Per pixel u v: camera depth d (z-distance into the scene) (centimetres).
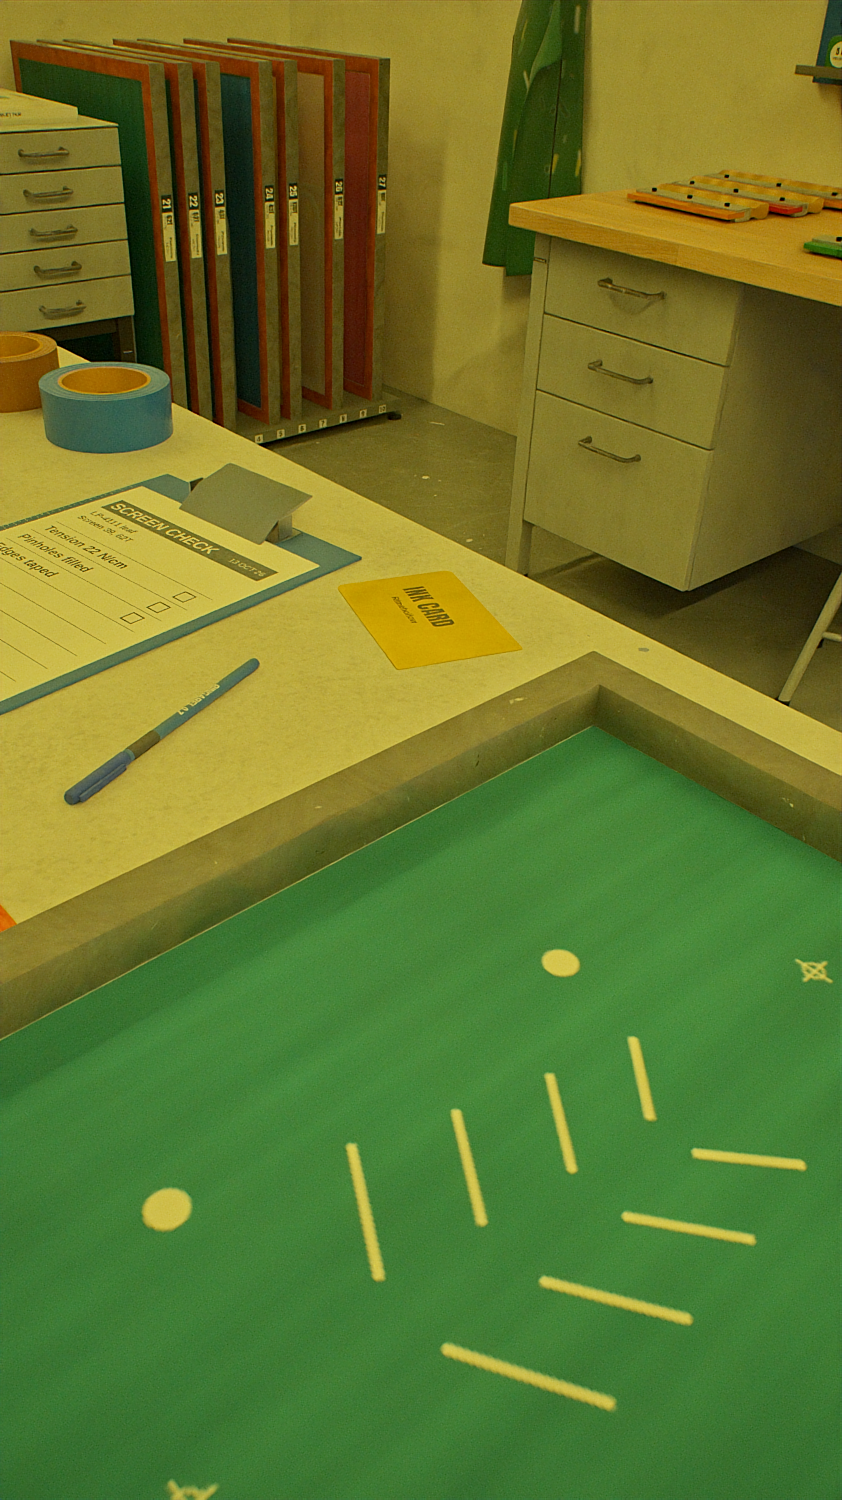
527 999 51.8
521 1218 42.8
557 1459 36.0
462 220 339.6
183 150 280.9
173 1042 49.0
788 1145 45.9
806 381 231.0
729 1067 49.0
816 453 246.6
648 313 218.8
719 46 263.9
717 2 260.7
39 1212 42.2
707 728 65.3
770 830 62.6
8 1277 40.2
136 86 273.1
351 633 78.9
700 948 54.9
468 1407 37.2
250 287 318.0
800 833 61.8
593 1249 41.9
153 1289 40.0
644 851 60.7
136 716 69.5
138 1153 44.4
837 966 54.2
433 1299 40.1
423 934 54.9
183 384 309.4
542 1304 40.1
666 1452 36.3
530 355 244.2
